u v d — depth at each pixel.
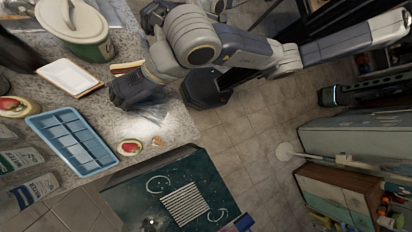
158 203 0.437
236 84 1.090
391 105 2.189
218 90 1.279
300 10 1.118
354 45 0.293
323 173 1.817
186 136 0.557
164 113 0.505
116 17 0.459
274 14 1.917
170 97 0.532
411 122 1.219
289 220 2.044
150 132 0.504
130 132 0.479
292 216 2.070
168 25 0.168
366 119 1.571
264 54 0.241
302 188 2.007
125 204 0.401
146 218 0.423
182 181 0.468
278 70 0.338
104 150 0.447
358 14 0.437
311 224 2.253
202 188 0.496
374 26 0.273
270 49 0.246
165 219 0.446
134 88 0.251
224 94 1.313
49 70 0.369
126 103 0.272
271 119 1.897
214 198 0.516
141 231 0.418
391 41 0.277
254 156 1.780
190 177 0.479
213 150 1.547
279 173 1.960
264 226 1.850
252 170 1.767
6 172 0.273
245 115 1.722
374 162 1.490
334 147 1.748
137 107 0.468
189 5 0.158
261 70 0.323
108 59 0.438
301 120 2.150
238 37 0.200
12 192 0.267
